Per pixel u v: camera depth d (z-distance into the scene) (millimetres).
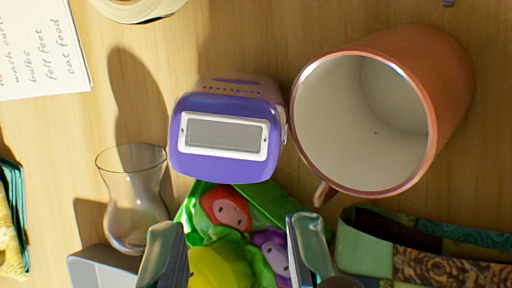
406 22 367
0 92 635
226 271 408
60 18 546
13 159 670
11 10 583
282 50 430
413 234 384
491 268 344
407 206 410
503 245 369
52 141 618
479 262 345
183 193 531
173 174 531
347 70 373
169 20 481
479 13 347
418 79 285
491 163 369
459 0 351
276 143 277
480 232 380
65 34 548
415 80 284
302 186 455
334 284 181
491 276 346
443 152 384
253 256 429
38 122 622
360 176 335
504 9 338
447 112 302
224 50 459
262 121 275
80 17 539
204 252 416
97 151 581
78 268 617
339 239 403
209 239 451
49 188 646
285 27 423
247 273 429
